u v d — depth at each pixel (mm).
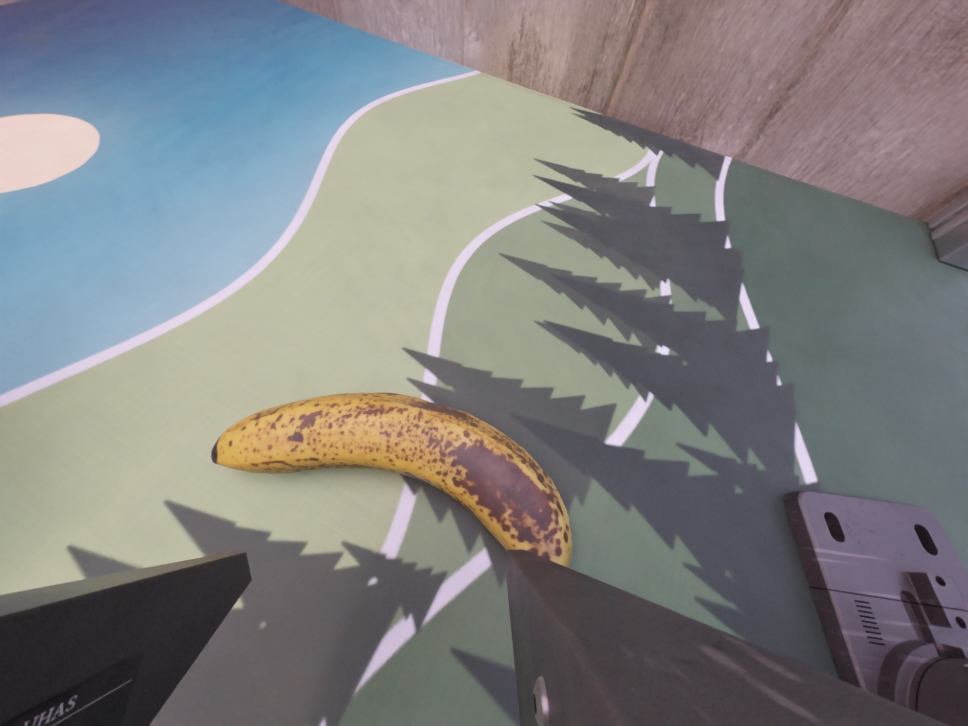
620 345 232
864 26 266
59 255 229
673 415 209
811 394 225
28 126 290
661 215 306
